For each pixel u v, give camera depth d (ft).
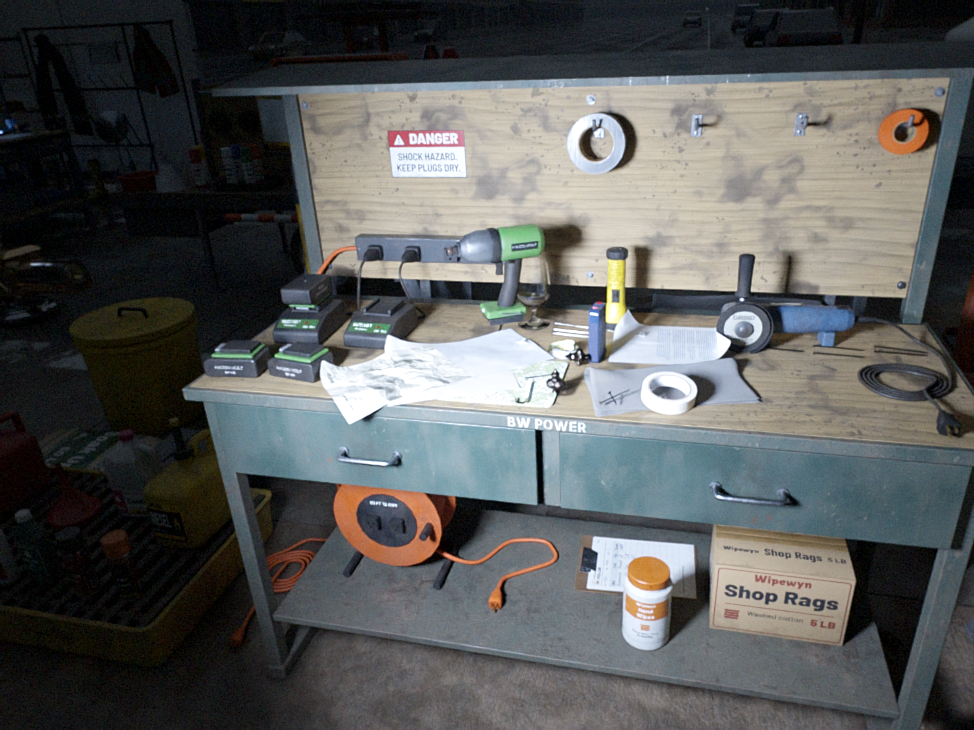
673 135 5.552
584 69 4.985
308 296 5.733
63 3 25.131
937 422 4.269
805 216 5.578
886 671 5.451
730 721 5.920
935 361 5.091
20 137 19.941
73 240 21.013
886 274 5.620
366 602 6.338
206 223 16.149
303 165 6.324
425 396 4.911
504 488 4.959
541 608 6.184
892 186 5.349
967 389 4.709
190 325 10.515
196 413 10.916
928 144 5.180
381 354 5.610
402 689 6.344
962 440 4.170
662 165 5.664
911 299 5.618
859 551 6.556
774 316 5.313
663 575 5.525
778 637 5.789
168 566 7.326
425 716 6.087
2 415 8.232
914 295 5.600
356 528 6.468
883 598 7.065
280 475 5.390
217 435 5.473
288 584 7.554
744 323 5.221
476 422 4.760
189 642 6.941
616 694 6.202
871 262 5.609
